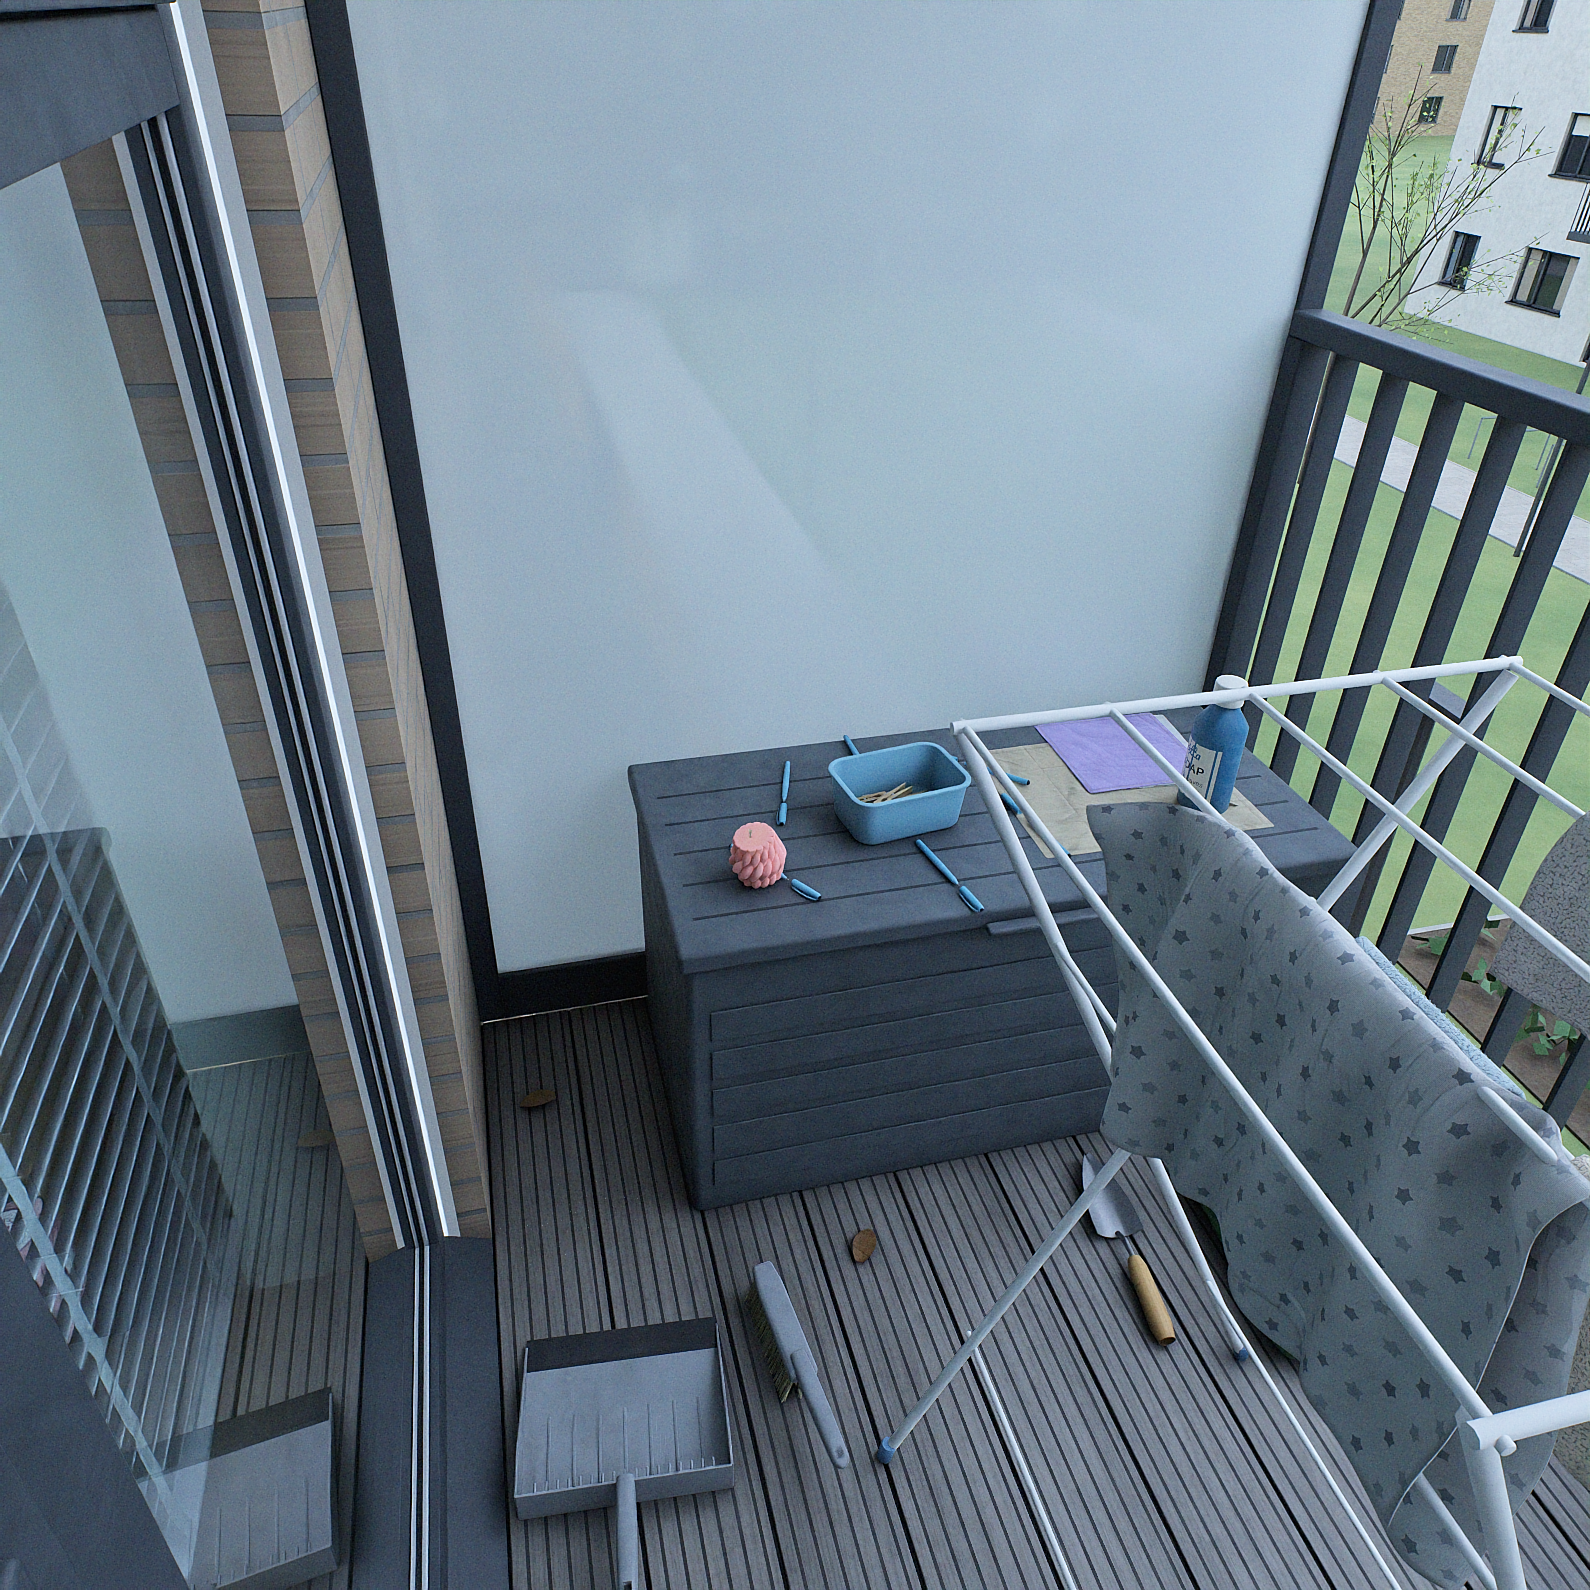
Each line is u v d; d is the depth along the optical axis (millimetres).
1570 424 1299
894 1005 1584
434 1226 1553
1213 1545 1363
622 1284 1617
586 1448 1432
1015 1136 1805
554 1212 1710
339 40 1267
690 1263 1646
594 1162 1785
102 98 666
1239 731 1628
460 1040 1535
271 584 1063
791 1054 1584
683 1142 1740
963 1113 1743
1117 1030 951
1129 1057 856
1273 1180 741
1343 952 683
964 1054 1672
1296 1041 720
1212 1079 810
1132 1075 858
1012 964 1599
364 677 1190
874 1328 1571
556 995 2032
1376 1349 677
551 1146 1808
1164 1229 1708
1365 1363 686
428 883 1346
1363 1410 694
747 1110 1620
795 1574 1328
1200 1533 1373
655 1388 1494
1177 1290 1628
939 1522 1375
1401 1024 642
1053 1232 1276
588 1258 1649
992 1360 1538
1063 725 1910
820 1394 1423
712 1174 1677
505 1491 1399
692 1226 1695
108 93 679
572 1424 1456
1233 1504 1400
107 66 685
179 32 892
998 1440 1454
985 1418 1476
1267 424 1783
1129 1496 1404
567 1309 1585
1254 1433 1470
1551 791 831
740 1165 1677
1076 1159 1808
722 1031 1529
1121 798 1738
